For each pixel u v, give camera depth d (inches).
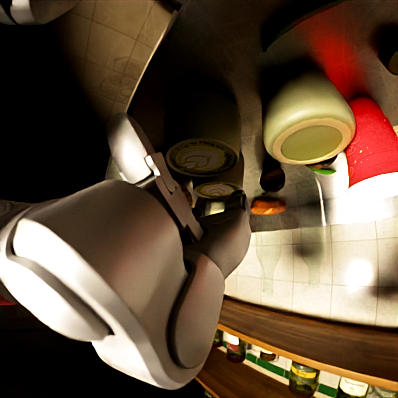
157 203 2.30
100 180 91.87
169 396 47.50
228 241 4.56
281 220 24.89
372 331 12.33
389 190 5.15
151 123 7.59
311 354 11.53
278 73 4.56
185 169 7.72
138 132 3.05
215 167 7.50
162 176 3.51
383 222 13.81
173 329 2.14
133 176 3.46
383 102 4.34
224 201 15.59
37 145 48.34
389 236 13.15
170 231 2.32
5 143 30.95
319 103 3.61
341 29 2.42
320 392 15.04
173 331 2.12
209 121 5.24
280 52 3.72
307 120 4.04
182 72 4.78
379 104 4.53
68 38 17.14
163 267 2.04
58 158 61.12
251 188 17.07
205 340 2.38
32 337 57.26
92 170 77.86
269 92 5.05
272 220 26.21
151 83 5.17
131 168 3.36
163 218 2.26
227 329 19.22
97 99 35.08
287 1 2.13
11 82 20.60
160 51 3.87
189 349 2.11
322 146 5.21
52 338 64.47
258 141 9.10
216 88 5.56
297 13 2.23
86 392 43.33
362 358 8.96
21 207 2.59
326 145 5.10
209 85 5.41
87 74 26.74
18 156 43.70
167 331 2.13
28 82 22.85
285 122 4.43
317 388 15.56
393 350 8.31
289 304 22.33
